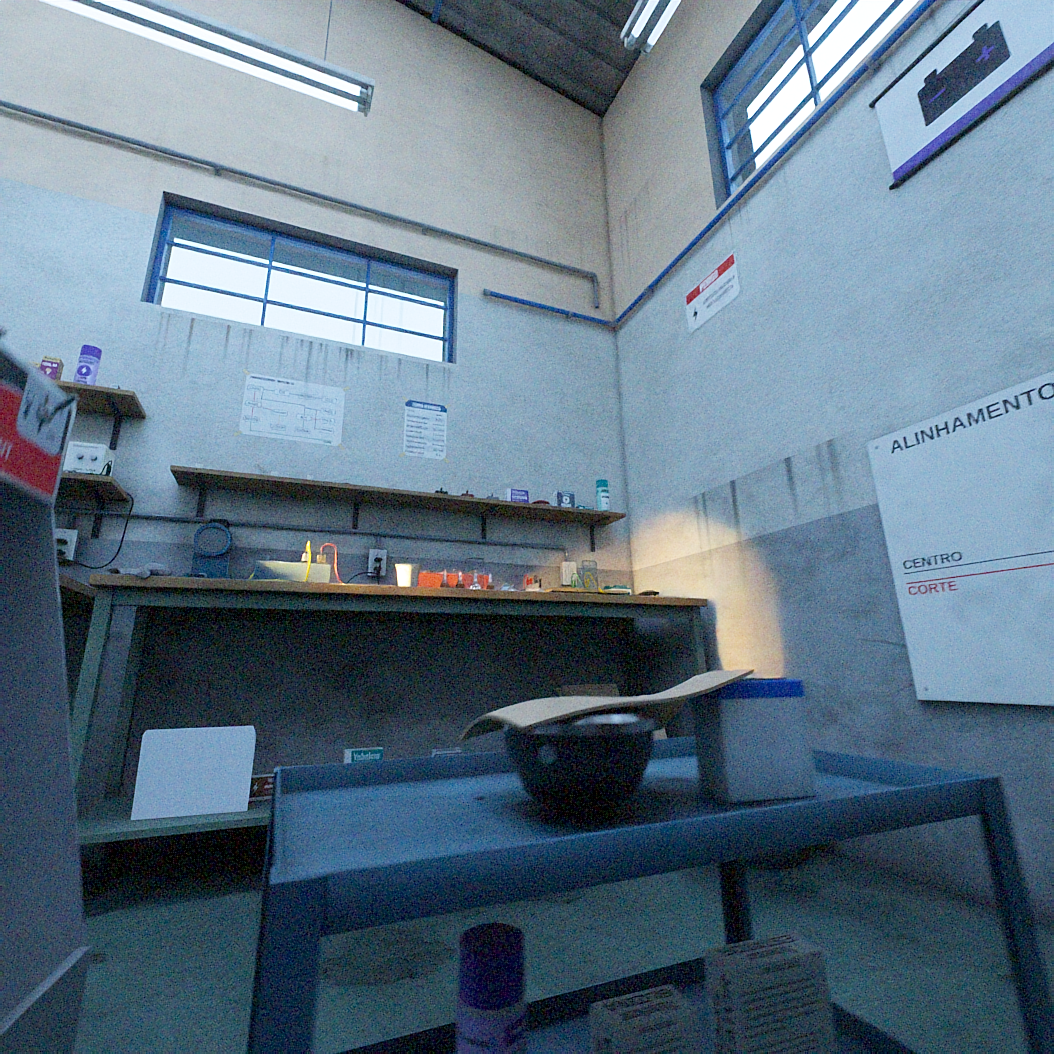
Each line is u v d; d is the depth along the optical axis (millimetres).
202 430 2335
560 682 2666
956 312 1606
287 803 631
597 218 3600
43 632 421
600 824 531
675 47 3094
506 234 3265
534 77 3733
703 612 2454
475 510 2668
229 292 2622
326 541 2414
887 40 1846
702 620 2455
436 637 2491
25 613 422
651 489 2902
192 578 1640
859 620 1787
